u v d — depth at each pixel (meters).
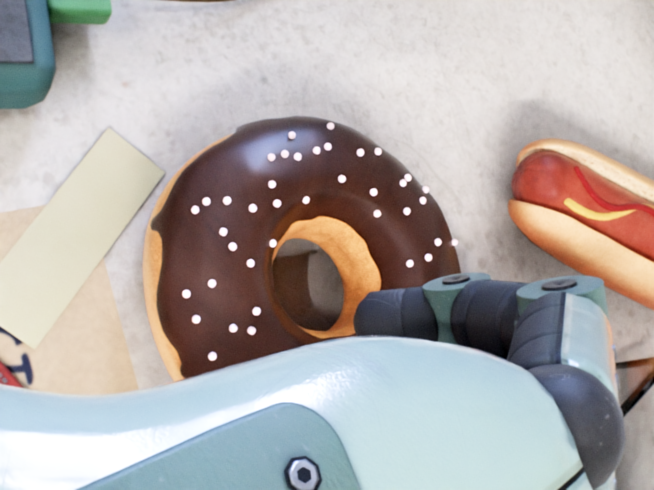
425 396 0.086
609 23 0.405
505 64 0.370
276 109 0.313
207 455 0.074
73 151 0.276
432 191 0.338
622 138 0.393
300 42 0.324
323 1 0.333
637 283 0.342
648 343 0.374
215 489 0.072
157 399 0.079
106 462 0.071
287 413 0.078
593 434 0.097
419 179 0.336
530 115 0.370
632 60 0.407
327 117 0.323
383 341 0.092
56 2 0.266
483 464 0.086
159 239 0.254
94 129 0.281
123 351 0.269
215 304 0.245
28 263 0.261
